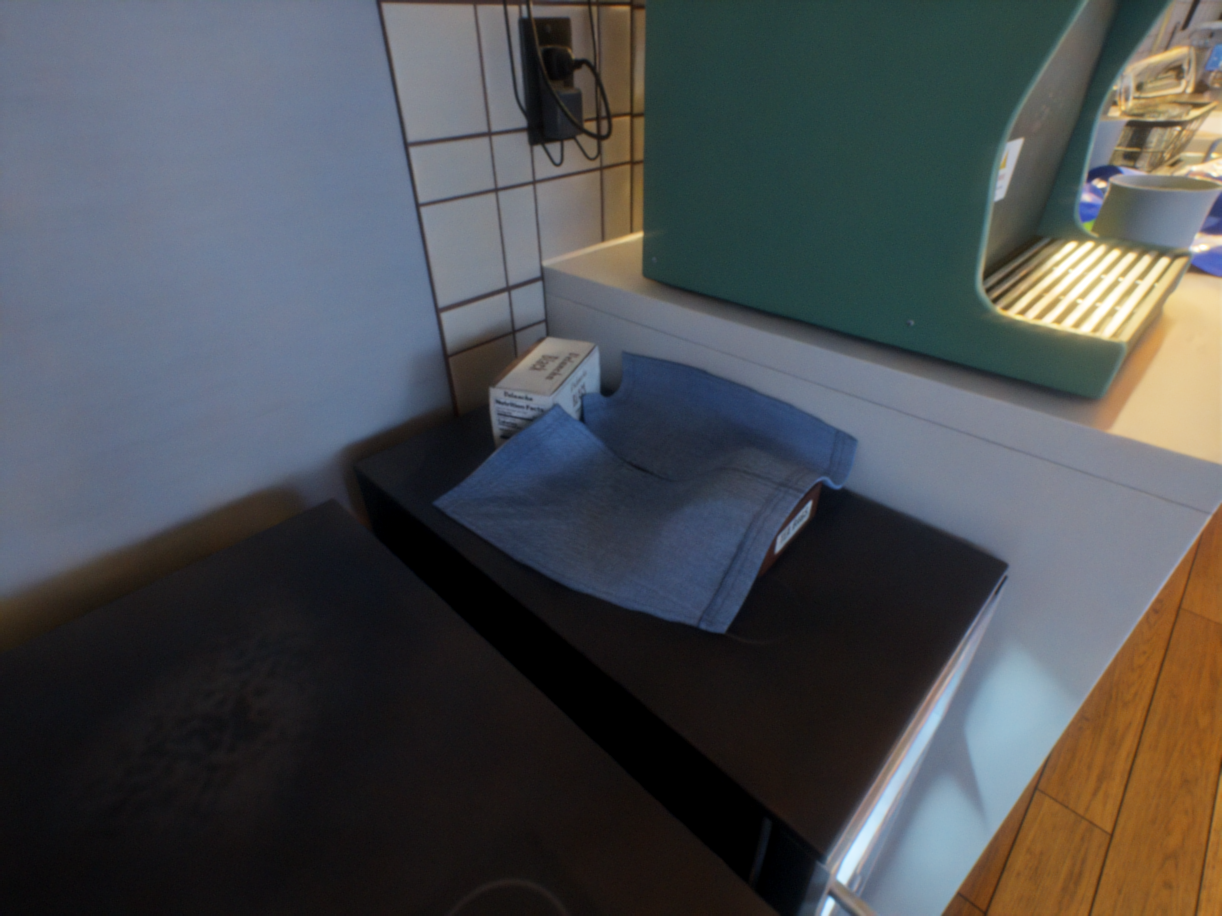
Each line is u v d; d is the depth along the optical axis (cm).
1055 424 44.5
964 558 50.6
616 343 73.7
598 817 34.5
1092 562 46.6
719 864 32.4
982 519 51.1
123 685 42.6
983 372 50.3
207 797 36.1
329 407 65.4
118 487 54.4
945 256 47.6
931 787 67.8
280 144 53.2
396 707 40.5
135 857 33.6
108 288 48.7
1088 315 55.3
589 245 82.1
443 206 65.1
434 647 44.4
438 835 34.0
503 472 60.3
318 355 62.4
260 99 51.0
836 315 55.8
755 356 60.3
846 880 47.4
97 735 39.6
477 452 65.4
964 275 47.3
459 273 69.5
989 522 50.8
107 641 45.8
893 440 53.7
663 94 58.9
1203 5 326.5
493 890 31.7
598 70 72.8
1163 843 107.1
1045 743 55.8
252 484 62.7
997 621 54.0
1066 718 53.3
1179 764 118.1
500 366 79.0
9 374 46.6
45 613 54.2
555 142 71.6
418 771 37.0
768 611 46.4
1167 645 140.6
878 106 46.7
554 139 71.2
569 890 31.6
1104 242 62.4
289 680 42.5
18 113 42.0
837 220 52.2
